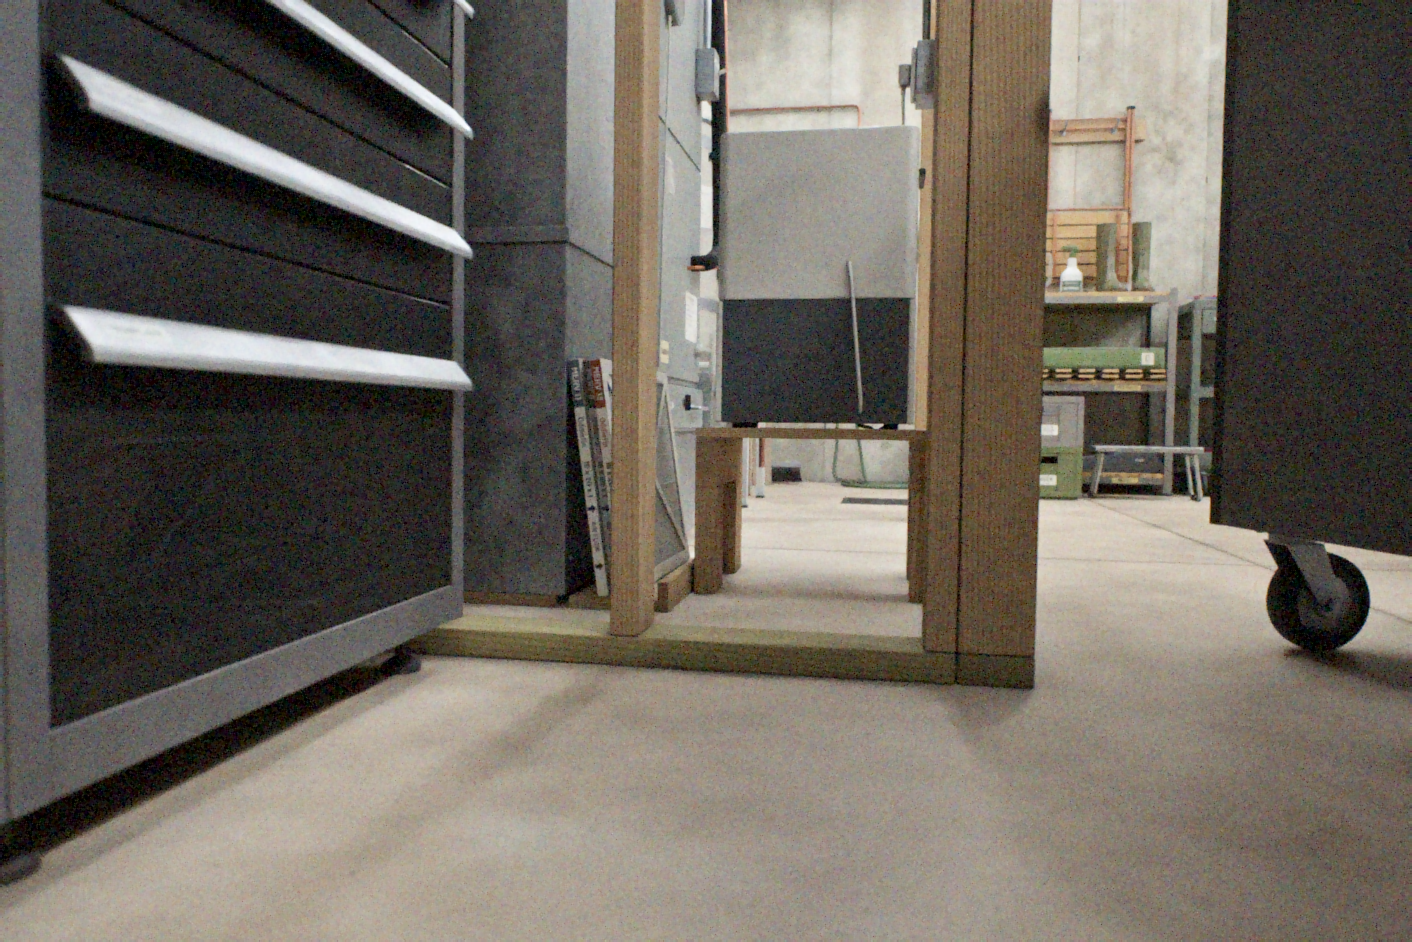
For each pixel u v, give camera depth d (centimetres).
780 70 524.3
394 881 67.2
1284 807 82.4
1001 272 116.8
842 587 190.1
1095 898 66.1
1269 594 141.0
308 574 93.0
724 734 99.8
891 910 64.1
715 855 71.9
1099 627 155.3
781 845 73.7
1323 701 114.6
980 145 116.6
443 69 118.7
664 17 224.3
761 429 177.9
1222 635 150.4
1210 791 85.8
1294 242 129.2
